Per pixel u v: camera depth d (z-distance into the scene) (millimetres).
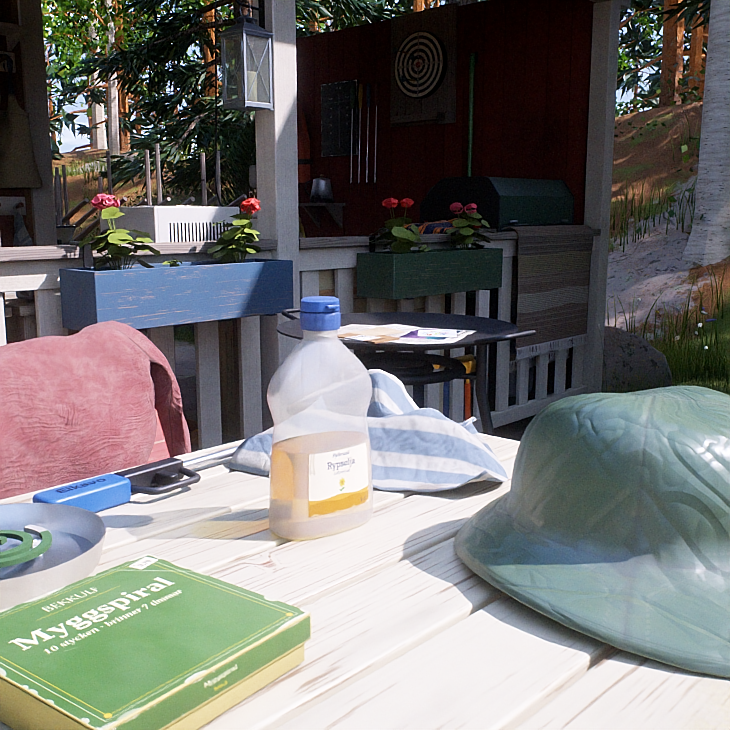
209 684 417
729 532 537
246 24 2347
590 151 3919
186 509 734
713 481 536
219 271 2153
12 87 4153
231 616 471
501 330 1716
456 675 471
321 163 5150
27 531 642
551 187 3872
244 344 2511
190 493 776
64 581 574
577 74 3959
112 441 1086
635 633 494
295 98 2492
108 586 509
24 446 1014
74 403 1064
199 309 2122
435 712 436
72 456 1057
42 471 1034
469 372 1901
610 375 4208
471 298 4459
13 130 4182
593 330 4030
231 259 2314
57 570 565
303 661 481
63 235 4753
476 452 821
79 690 399
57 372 1060
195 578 520
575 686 460
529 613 543
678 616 503
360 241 2763
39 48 4209
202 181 7304
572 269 3765
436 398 3232
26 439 1015
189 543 659
